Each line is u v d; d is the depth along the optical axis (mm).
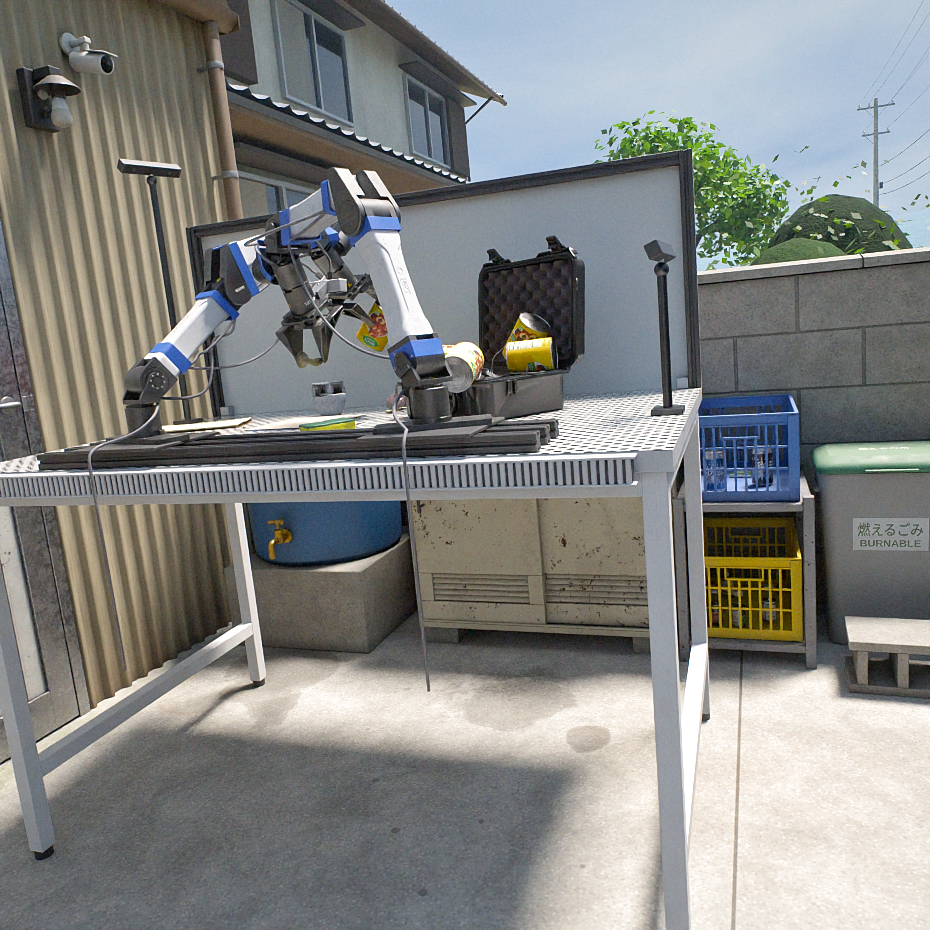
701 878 1515
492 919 1459
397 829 1750
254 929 1489
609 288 2002
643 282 1972
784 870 1516
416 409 1319
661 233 1937
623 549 2481
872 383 2610
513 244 2059
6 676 1679
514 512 2560
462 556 2653
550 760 1969
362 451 1305
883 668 2232
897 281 2530
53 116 2300
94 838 1820
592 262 2003
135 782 2044
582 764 1938
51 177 2422
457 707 2289
